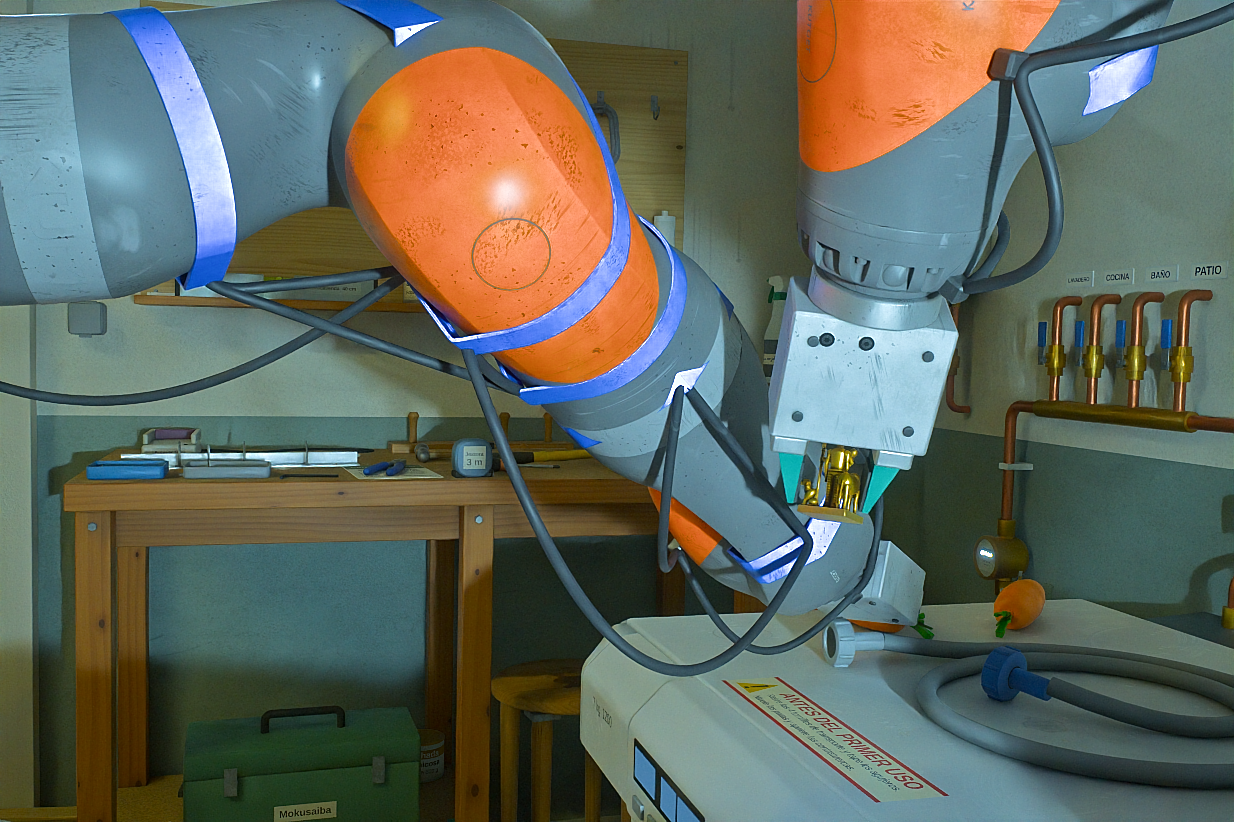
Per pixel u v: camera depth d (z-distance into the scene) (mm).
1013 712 886
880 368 627
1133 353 1941
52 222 518
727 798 769
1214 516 1842
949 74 513
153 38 541
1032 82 518
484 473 2075
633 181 2681
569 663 2485
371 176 553
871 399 637
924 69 513
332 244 2511
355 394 2562
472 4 607
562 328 594
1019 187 2337
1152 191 1978
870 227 566
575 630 2733
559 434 2691
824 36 537
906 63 514
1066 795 722
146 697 2425
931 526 2649
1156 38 473
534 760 2241
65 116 509
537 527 598
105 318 2397
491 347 602
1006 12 499
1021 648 1033
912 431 642
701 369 710
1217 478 1837
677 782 836
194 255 570
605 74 2647
